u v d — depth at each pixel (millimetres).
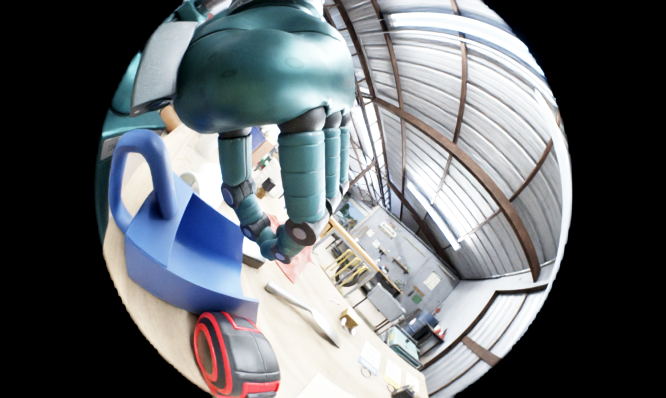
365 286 3771
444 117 1701
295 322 183
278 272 281
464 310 1546
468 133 1403
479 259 1995
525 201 690
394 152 4274
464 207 2200
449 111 1552
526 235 609
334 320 269
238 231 157
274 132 13198
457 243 2723
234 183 89
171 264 79
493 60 371
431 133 1971
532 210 557
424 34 893
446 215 3032
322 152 57
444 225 3106
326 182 80
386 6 838
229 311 78
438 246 3904
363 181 12287
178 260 93
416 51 1258
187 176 153
